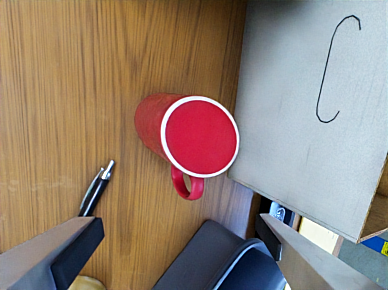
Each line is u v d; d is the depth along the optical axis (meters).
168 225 0.315
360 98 0.191
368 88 0.185
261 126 0.285
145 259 0.309
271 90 0.266
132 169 0.258
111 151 0.238
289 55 0.241
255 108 0.290
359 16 0.185
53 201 0.220
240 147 0.322
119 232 0.273
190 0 0.240
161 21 0.229
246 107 0.303
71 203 0.230
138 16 0.215
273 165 0.276
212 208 0.358
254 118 0.293
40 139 0.199
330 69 0.208
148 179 0.274
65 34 0.188
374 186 0.189
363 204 0.198
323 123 0.219
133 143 0.250
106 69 0.213
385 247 1.942
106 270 0.278
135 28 0.217
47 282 0.051
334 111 0.209
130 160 0.254
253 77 0.287
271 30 0.257
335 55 0.203
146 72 0.235
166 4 0.227
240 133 0.319
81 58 0.199
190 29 0.249
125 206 0.267
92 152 0.228
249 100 0.297
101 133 0.227
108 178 0.238
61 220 0.229
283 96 0.253
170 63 0.248
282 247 0.082
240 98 0.311
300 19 0.227
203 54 0.268
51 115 0.198
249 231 0.440
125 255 0.288
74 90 0.203
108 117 0.227
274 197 0.281
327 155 0.219
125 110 0.234
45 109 0.195
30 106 0.188
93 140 0.225
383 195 0.556
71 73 0.198
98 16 0.197
